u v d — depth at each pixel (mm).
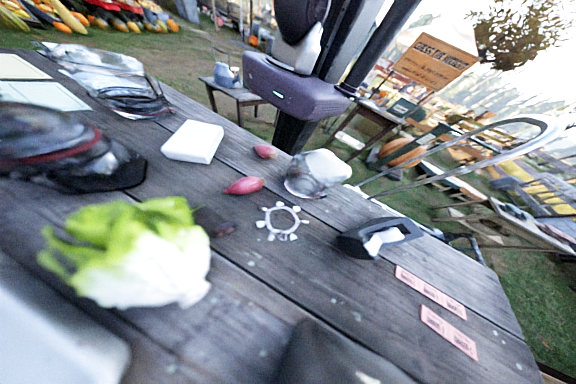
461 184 2315
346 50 317
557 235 1275
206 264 136
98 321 113
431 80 1161
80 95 251
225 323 134
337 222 252
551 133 357
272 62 292
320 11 223
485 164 439
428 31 3988
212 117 333
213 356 120
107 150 141
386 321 177
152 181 196
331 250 215
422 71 1146
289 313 153
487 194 2993
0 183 146
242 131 335
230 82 1126
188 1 4165
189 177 217
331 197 288
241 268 172
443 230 1693
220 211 199
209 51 3231
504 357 195
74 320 101
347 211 277
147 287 93
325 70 348
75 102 235
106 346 98
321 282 182
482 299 245
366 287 196
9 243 124
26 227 133
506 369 186
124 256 91
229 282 153
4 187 145
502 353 198
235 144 298
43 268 121
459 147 3171
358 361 114
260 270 169
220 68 1035
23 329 101
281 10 223
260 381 119
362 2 243
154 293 97
